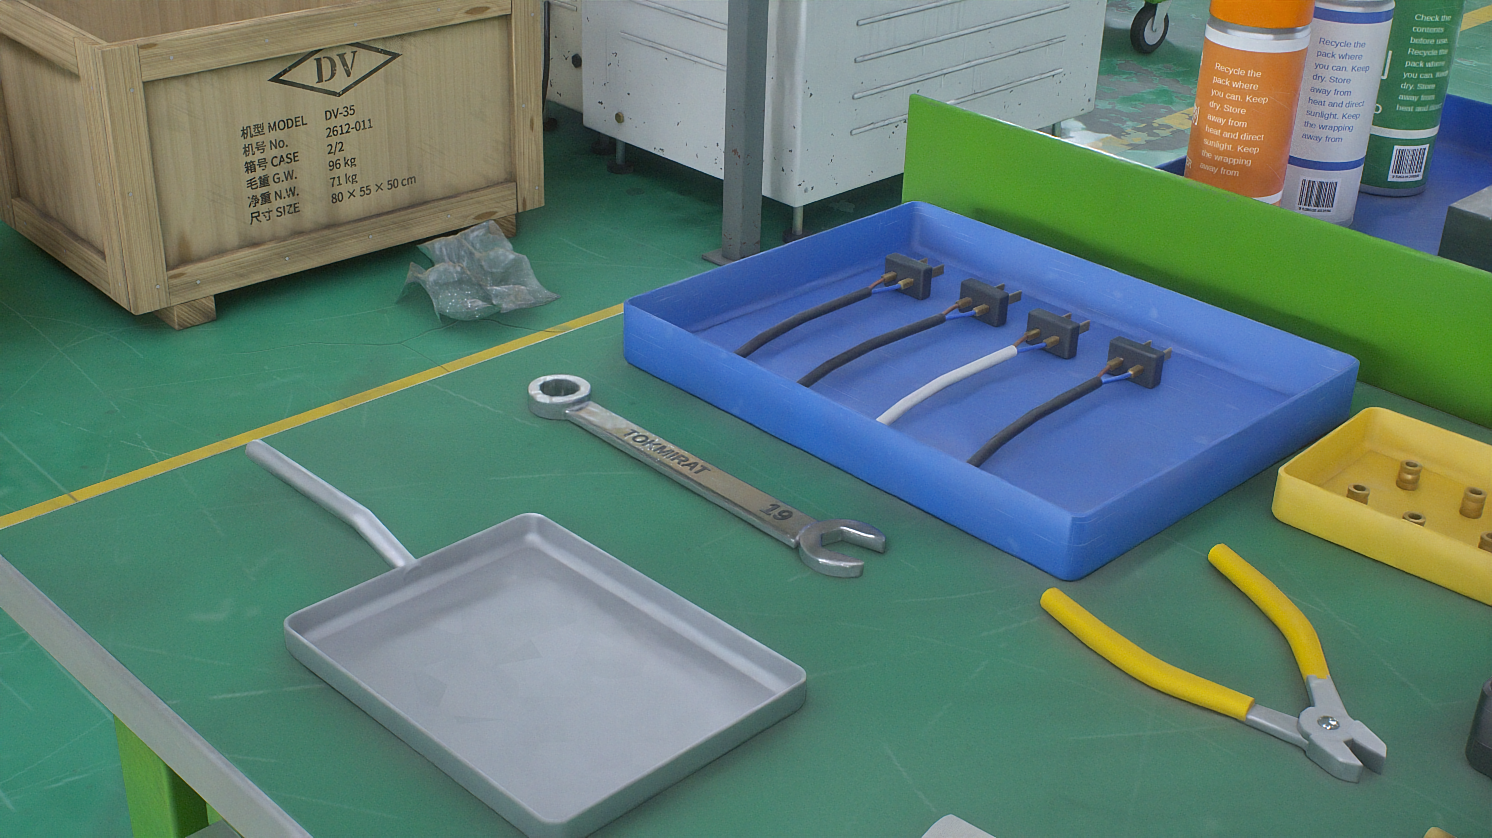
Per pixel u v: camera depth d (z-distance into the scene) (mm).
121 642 720
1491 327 903
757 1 3002
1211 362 972
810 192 3238
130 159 2745
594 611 747
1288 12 1128
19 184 3117
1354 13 1204
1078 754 674
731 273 999
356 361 2830
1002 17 3452
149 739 700
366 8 2925
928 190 1149
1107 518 776
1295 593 778
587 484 844
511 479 846
